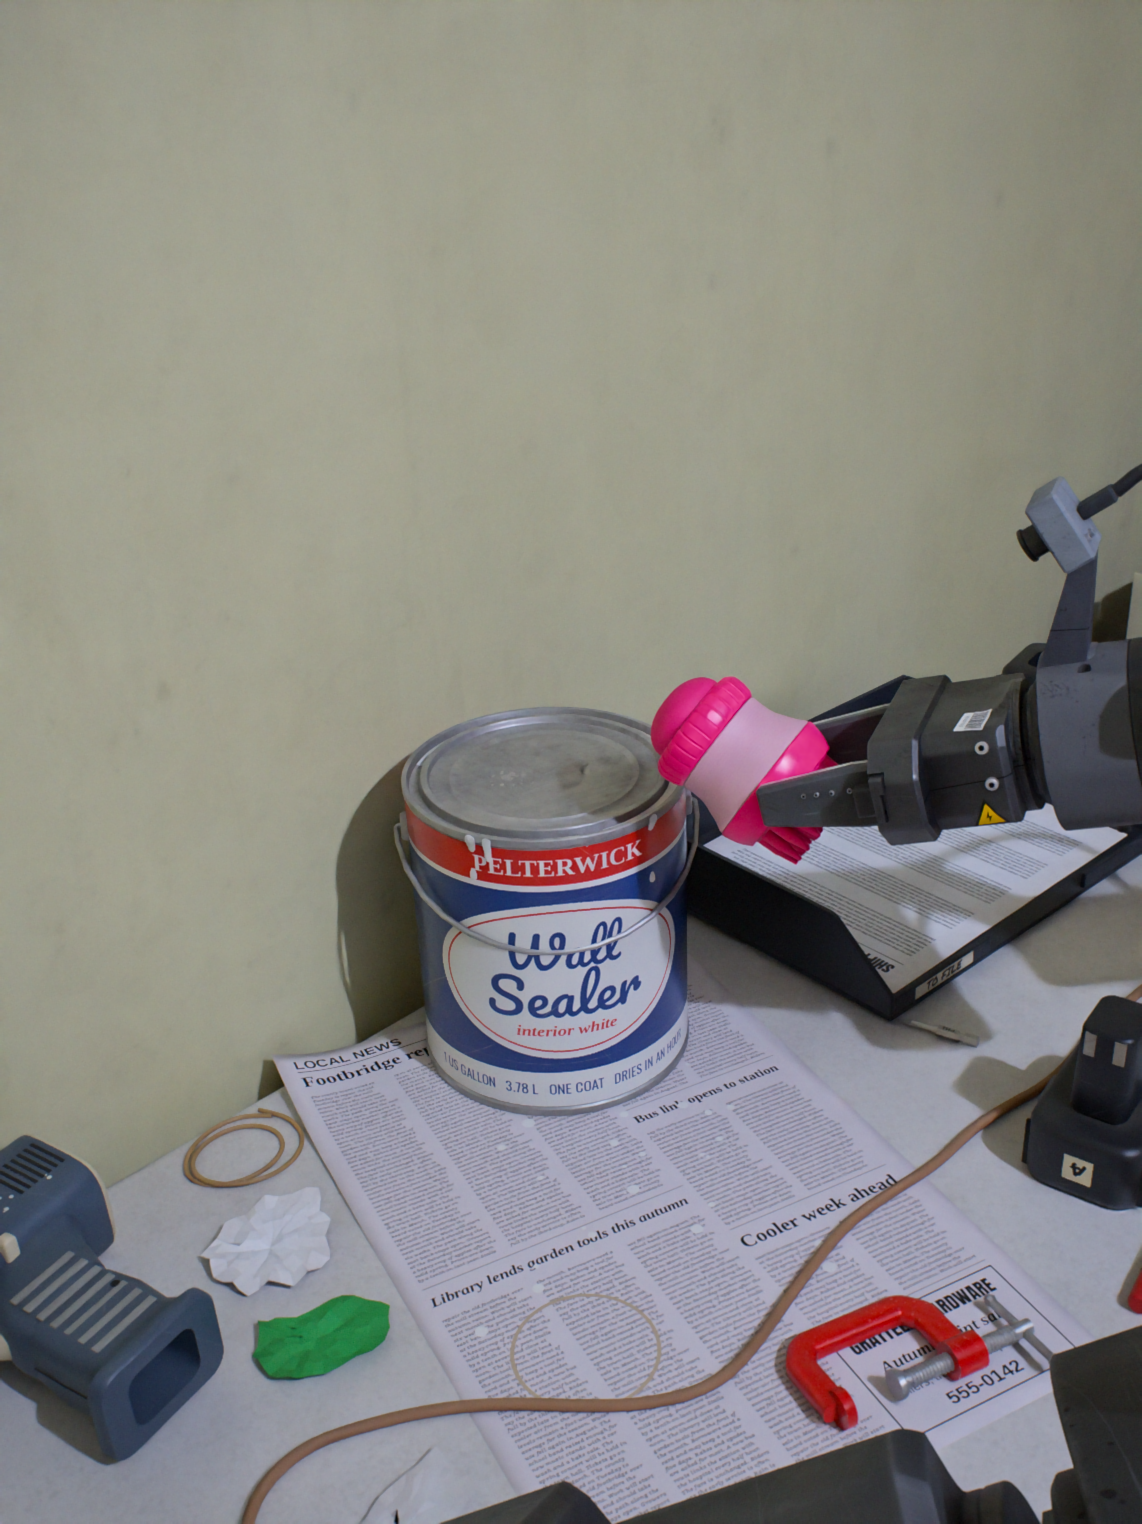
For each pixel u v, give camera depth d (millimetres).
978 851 1214
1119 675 756
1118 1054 873
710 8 1024
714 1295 852
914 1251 875
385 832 1046
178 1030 975
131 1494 758
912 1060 1017
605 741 1001
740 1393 796
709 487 1167
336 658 973
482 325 973
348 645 976
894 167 1203
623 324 1056
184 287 827
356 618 974
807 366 1203
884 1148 947
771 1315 832
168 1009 965
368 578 971
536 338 1006
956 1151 939
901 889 1172
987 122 1267
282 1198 923
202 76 799
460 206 934
